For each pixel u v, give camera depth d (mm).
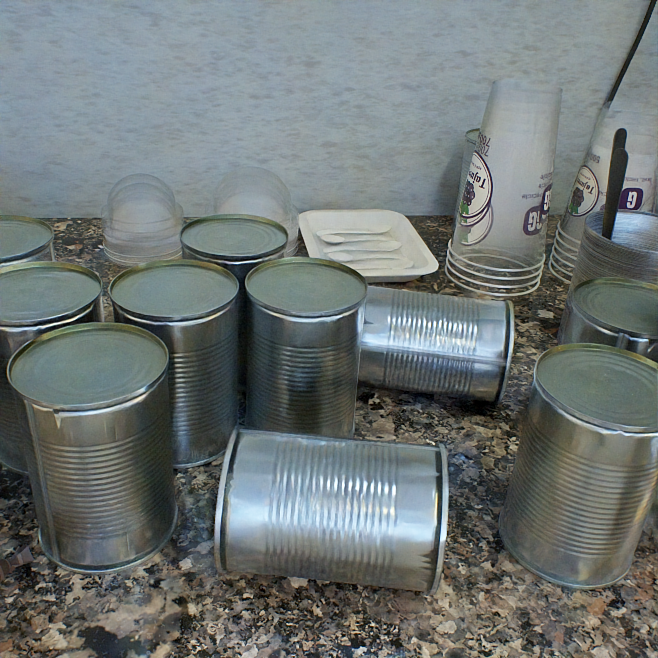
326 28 752
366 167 835
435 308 507
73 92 743
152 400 351
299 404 448
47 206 797
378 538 343
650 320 438
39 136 759
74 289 430
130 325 390
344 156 824
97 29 718
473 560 404
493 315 503
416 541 342
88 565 378
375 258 746
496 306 511
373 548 344
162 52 738
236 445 362
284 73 768
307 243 732
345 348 440
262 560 352
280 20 741
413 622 366
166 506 393
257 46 750
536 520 386
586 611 378
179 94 761
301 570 355
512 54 798
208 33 736
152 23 723
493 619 370
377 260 742
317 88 781
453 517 432
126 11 714
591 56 813
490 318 501
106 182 794
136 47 732
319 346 428
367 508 344
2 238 488
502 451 489
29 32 709
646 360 391
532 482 382
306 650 349
